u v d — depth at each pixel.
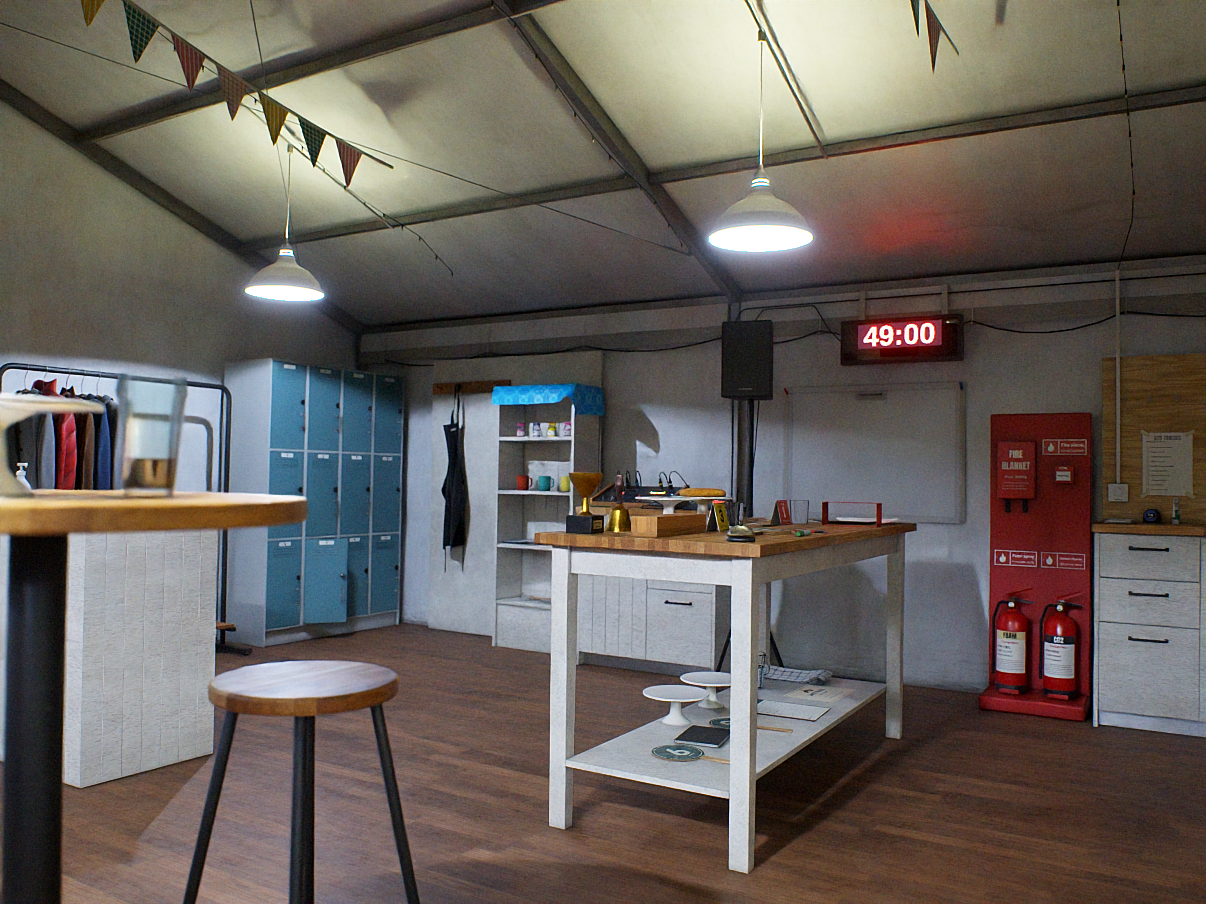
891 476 5.256
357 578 6.585
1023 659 4.640
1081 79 3.647
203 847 1.597
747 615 2.664
